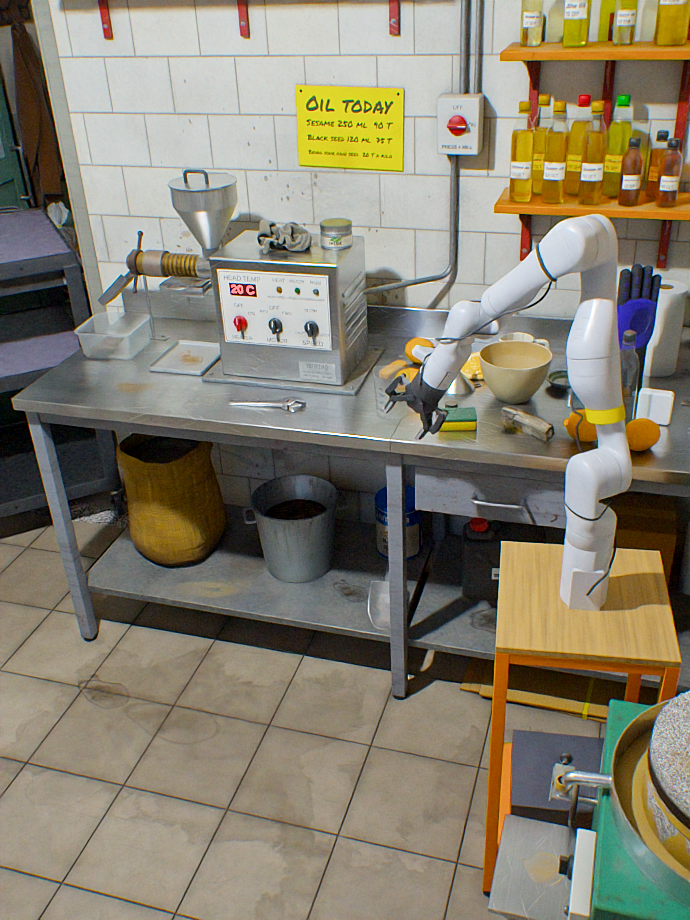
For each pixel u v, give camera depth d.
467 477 2.230
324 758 2.490
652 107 2.249
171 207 2.762
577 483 1.681
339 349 2.377
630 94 2.249
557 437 2.172
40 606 3.107
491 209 2.488
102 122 2.688
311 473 3.111
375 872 2.185
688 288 2.442
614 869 1.341
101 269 2.944
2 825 2.344
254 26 2.426
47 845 2.287
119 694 2.734
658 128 2.269
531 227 2.481
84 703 2.706
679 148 2.265
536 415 2.272
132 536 2.965
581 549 1.741
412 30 2.319
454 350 1.857
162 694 2.725
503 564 1.947
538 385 2.281
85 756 2.530
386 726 2.581
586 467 1.655
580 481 1.671
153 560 2.927
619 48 2.062
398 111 2.423
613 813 1.403
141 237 2.561
